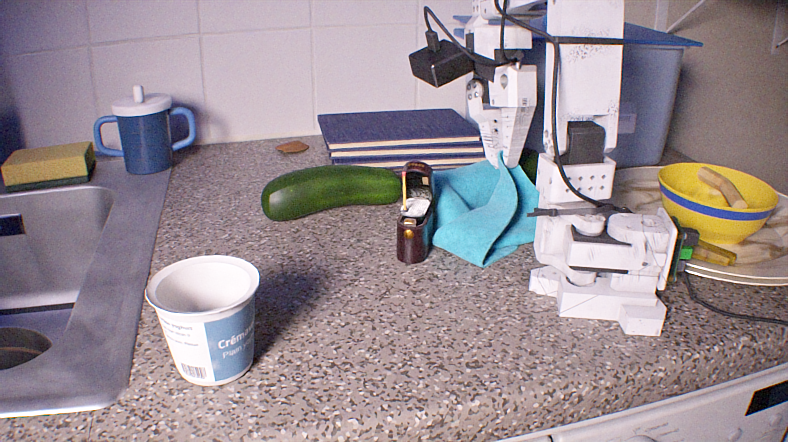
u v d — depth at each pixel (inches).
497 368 15.97
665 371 16.12
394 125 30.54
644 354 16.37
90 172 28.32
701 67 39.89
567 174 17.42
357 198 24.56
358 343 16.98
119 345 16.31
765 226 22.88
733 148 43.66
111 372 15.23
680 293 19.28
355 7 32.50
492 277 20.32
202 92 32.33
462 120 31.51
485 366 16.05
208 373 14.83
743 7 38.70
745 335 17.01
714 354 16.53
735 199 20.56
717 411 20.10
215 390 15.03
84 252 28.65
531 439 18.35
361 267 20.90
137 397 14.64
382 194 24.85
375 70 34.28
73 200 27.57
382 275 20.42
